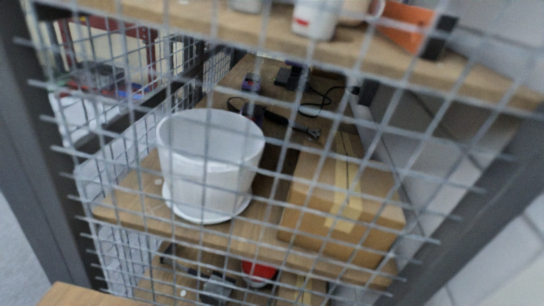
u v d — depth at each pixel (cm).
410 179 56.8
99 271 58.6
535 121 27.5
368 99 94.9
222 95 105.5
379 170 55.5
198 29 29.1
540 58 23.4
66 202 43.7
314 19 30.3
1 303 119.8
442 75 29.0
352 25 48.3
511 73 37.2
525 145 27.9
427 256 39.1
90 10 26.8
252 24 32.7
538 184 28.3
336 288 85.4
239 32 28.6
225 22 30.4
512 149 29.3
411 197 54.8
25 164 38.6
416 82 28.8
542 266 25.5
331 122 104.1
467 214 33.5
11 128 35.1
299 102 114.7
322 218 47.2
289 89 125.0
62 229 46.4
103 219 50.5
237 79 123.4
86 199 43.8
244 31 28.5
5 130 35.4
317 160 54.2
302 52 28.8
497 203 30.4
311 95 124.6
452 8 56.6
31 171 39.2
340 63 28.8
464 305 35.6
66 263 52.8
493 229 32.5
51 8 32.6
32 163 38.2
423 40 24.2
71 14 35.6
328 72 150.8
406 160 60.5
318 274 50.1
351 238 48.1
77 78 46.9
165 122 50.6
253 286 85.7
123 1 29.1
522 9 37.9
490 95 28.4
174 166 43.5
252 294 84.9
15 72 30.8
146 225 45.6
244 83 109.3
